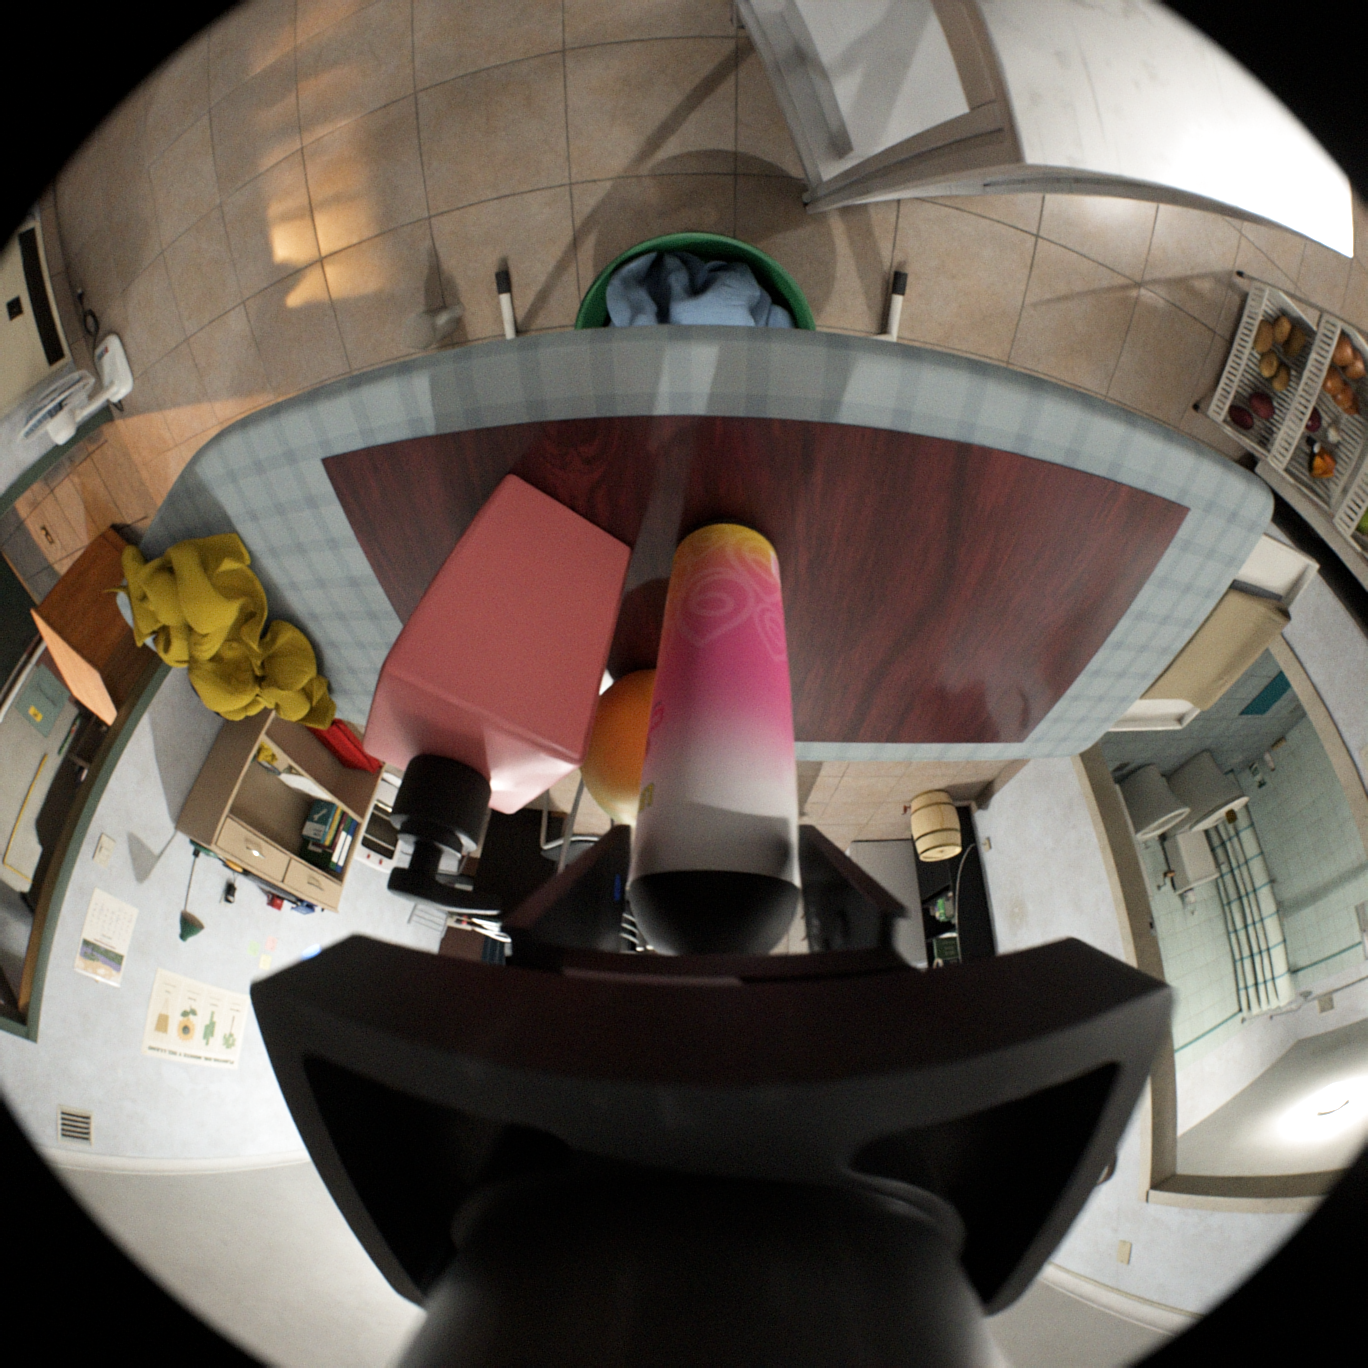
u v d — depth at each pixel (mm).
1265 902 1408
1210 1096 1005
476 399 178
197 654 228
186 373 688
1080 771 1548
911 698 328
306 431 179
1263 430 590
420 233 603
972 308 703
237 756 1391
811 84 336
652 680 284
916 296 709
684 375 172
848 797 2395
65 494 817
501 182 547
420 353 823
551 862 2531
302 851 1895
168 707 1175
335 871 1945
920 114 307
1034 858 1786
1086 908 1365
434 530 233
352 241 577
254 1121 993
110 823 819
